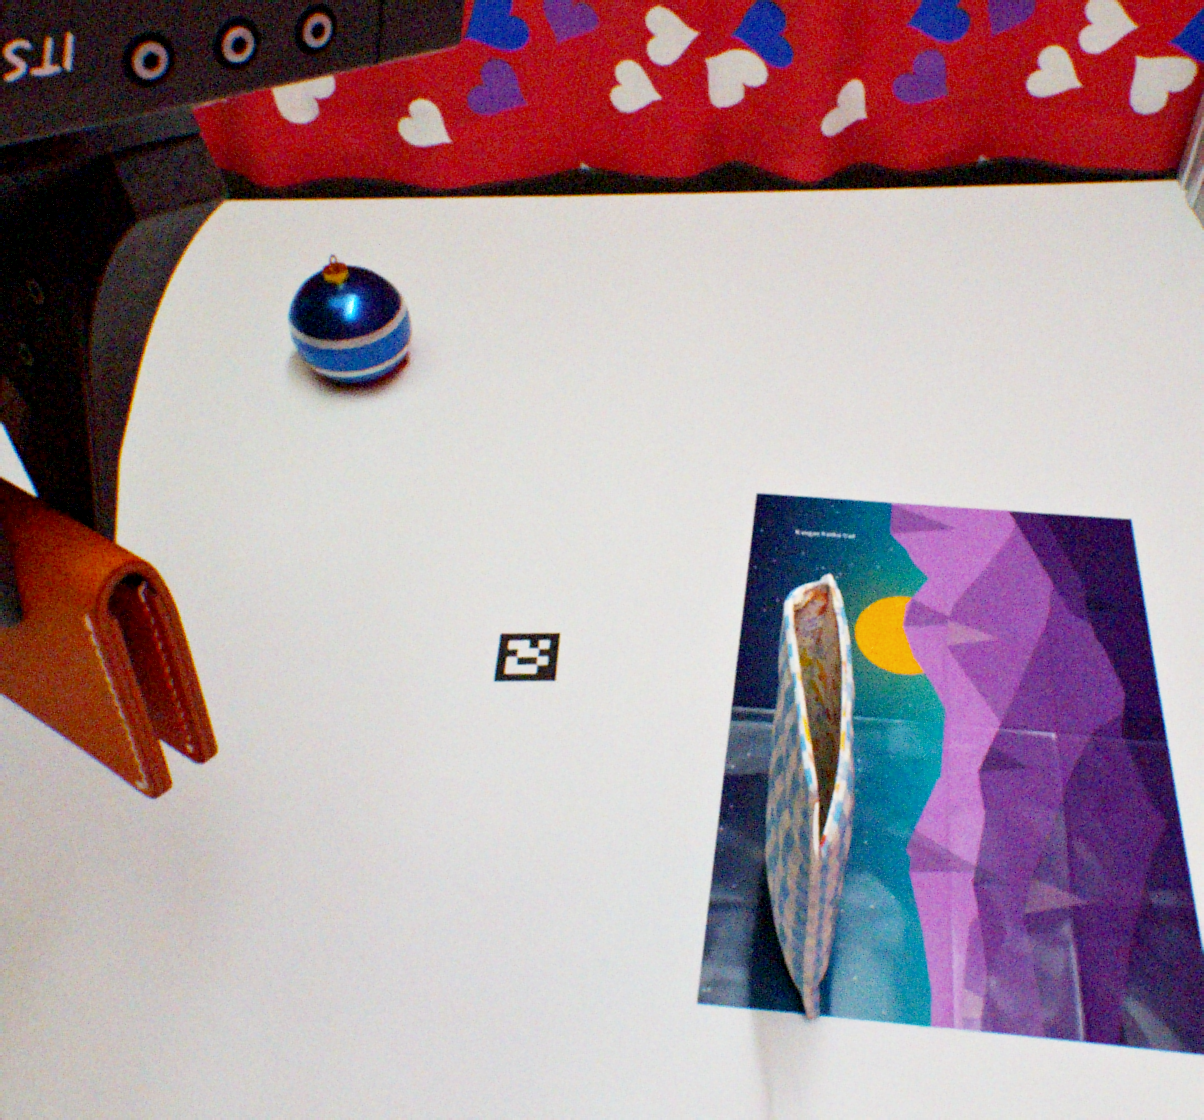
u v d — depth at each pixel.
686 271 0.855
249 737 0.602
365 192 2.376
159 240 0.248
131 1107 0.490
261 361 0.788
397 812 0.575
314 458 0.731
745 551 0.684
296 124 0.885
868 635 0.645
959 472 0.726
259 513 0.701
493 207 0.905
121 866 0.557
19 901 0.547
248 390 0.770
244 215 0.895
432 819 0.573
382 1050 0.504
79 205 0.242
